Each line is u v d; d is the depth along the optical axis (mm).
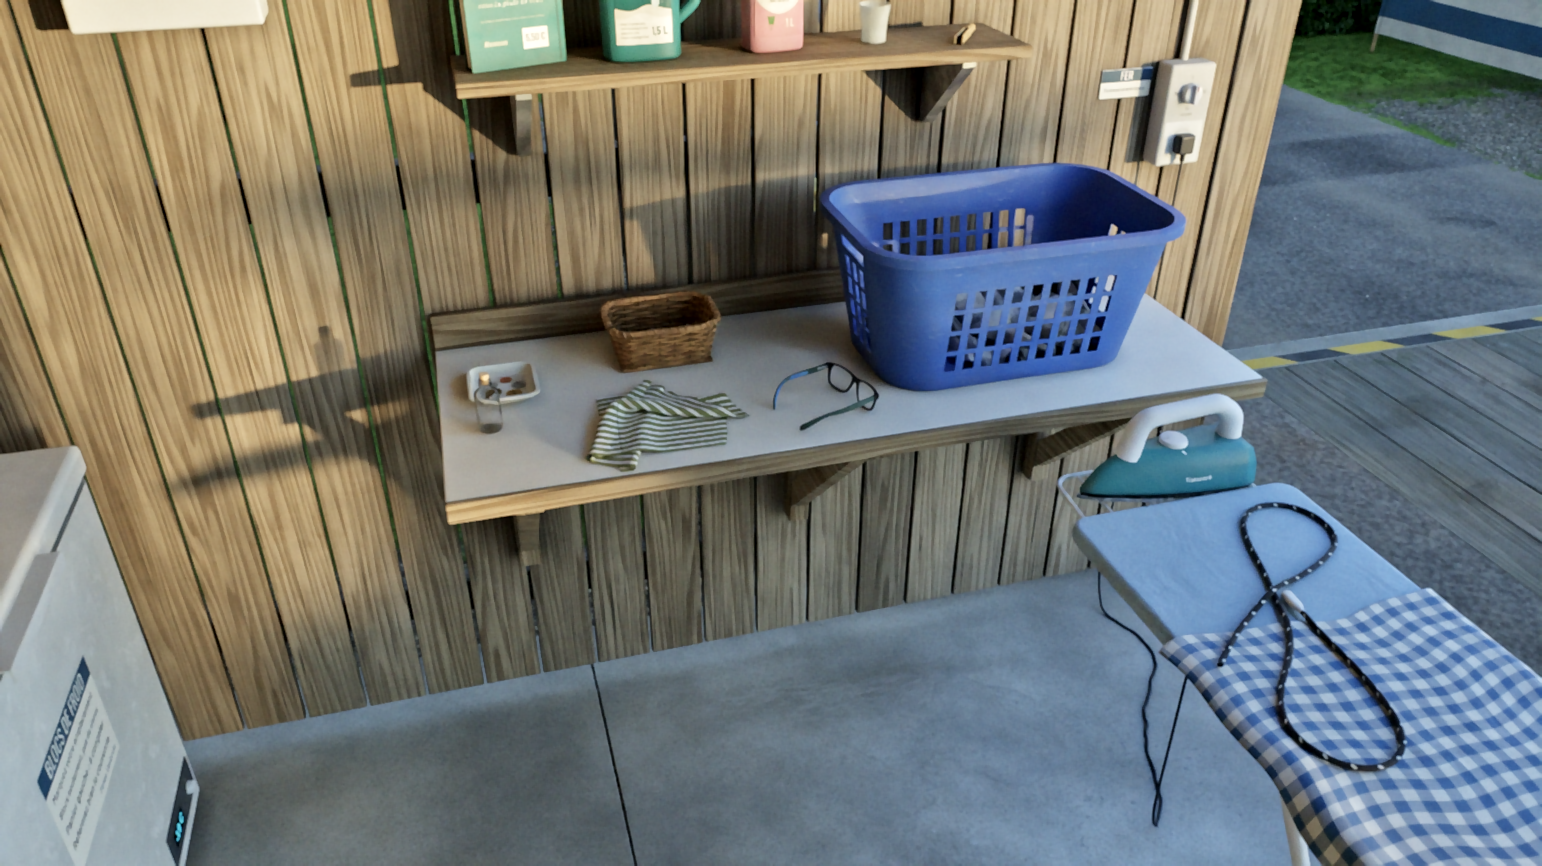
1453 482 3310
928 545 2664
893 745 2422
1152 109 2238
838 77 2039
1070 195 2156
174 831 2077
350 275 1973
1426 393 3767
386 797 2303
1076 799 2297
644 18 1760
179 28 1645
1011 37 1948
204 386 1999
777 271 2199
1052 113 2194
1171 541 1591
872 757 2393
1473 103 6895
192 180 1826
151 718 2050
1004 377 1959
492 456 1757
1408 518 3149
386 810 2275
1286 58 2276
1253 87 2288
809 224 2168
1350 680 1350
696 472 1731
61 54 1690
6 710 1491
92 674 1803
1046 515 2722
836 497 2516
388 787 2326
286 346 2003
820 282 2215
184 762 2193
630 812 2270
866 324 2098
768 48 1842
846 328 2148
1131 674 2609
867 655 2665
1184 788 2321
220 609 2228
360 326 2023
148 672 2070
